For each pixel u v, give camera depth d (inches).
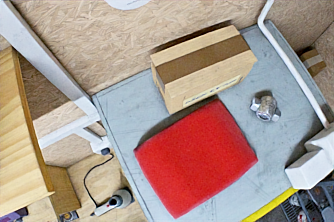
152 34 18.61
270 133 21.46
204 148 19.65
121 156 20.86
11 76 10.41
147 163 19.36
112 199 32.81
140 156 19.68
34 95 16.71
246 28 25.24
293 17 29.32
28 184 8.81
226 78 19.45
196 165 19.13
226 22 22.43
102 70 19.86
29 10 10.41
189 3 16.93
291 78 23.31
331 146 17.07
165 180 18.72
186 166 18.90
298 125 21.69
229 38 19.21
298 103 22.42
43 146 24.73
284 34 34.51
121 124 21.78
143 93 22.72
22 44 11.17
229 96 22.63
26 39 11.04
